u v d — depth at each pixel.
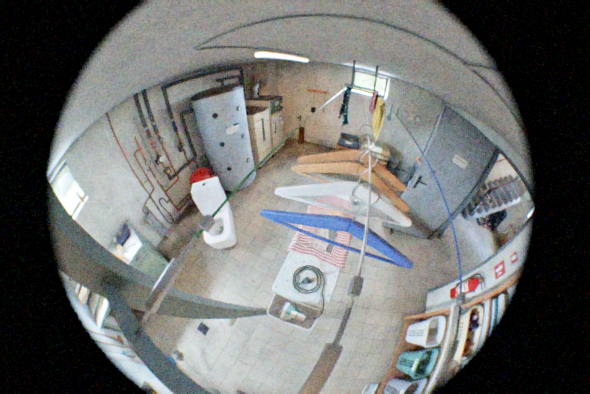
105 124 0.622
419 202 1.565
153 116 1.213
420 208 1.610
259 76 2.728
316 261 1.005
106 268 0.070
